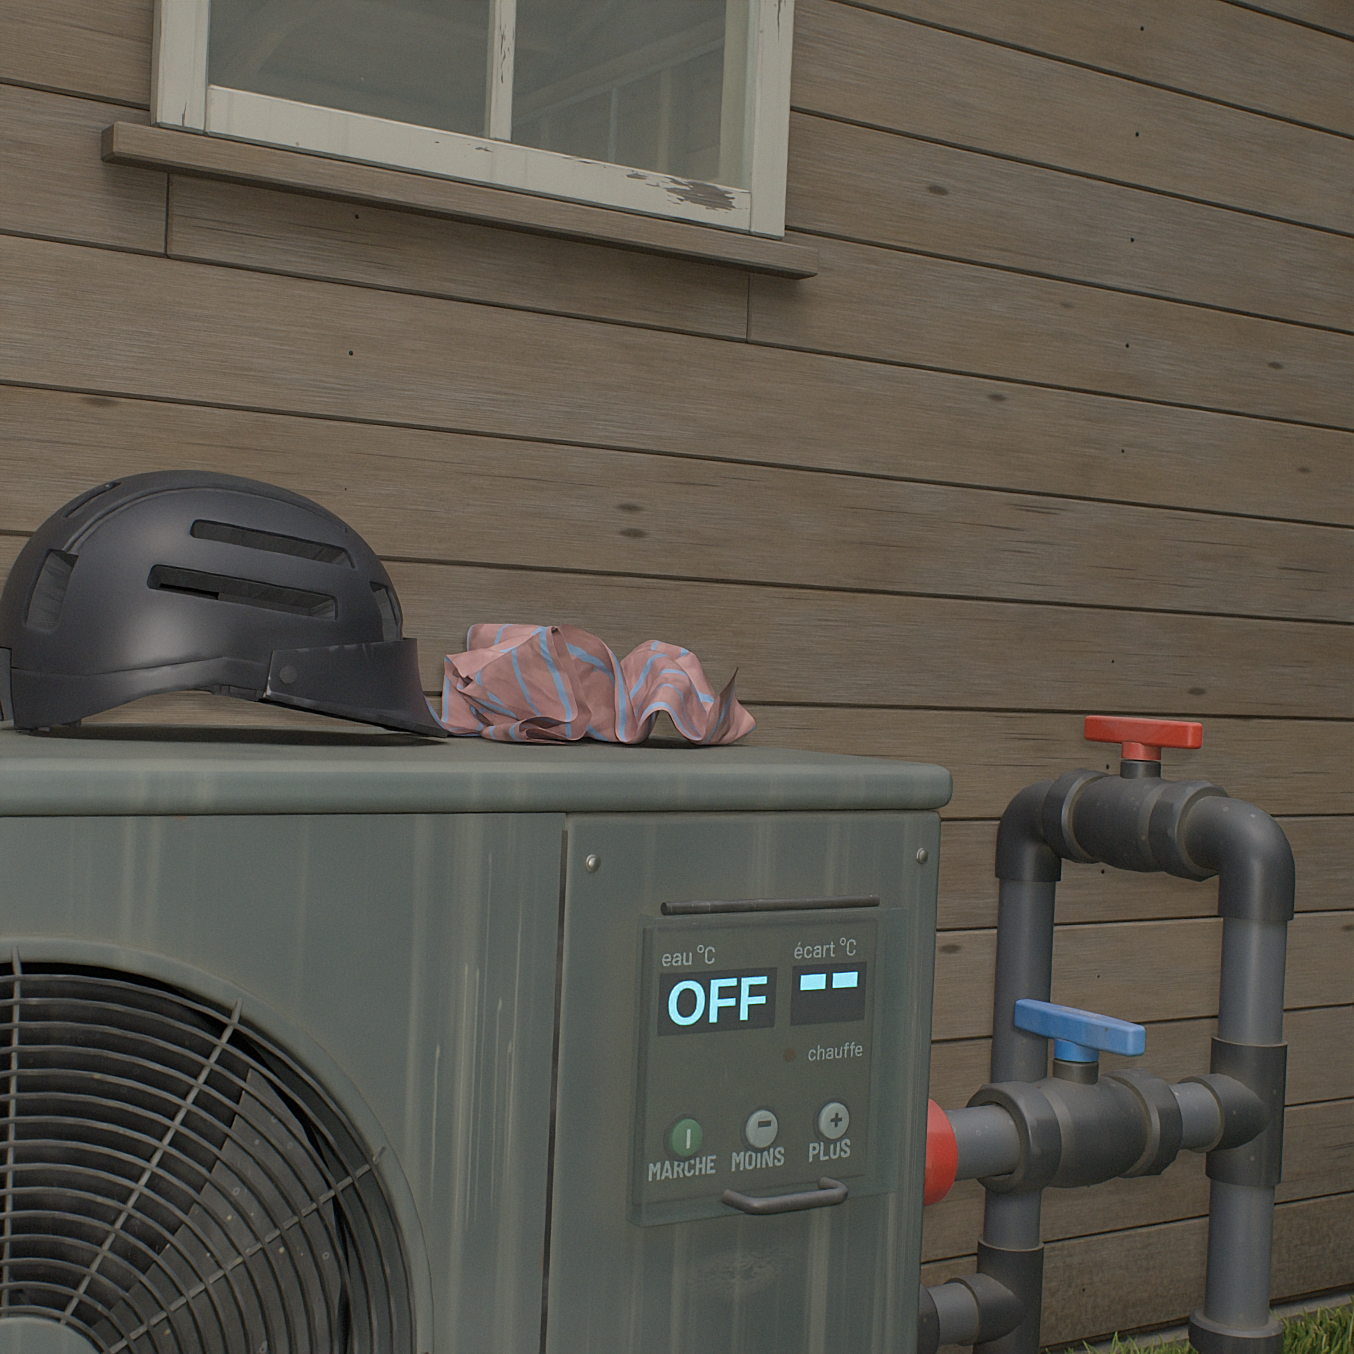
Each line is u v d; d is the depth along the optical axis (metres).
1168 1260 2.450
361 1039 1.145
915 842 1.362
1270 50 2.475
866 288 2.147
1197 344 2.423
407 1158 1.163
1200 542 2.436
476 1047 1.185
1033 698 2.297
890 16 2.157
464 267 1.887
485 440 1.905
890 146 2.159
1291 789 2.543
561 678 1.398
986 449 2.246
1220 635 2.461
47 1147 1.418
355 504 1.835
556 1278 1.220
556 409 1.946
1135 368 2.368
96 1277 1.047
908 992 1.363
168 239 1.736
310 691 1.257
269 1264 1.173
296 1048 1.115
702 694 1.521
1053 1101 1.496
